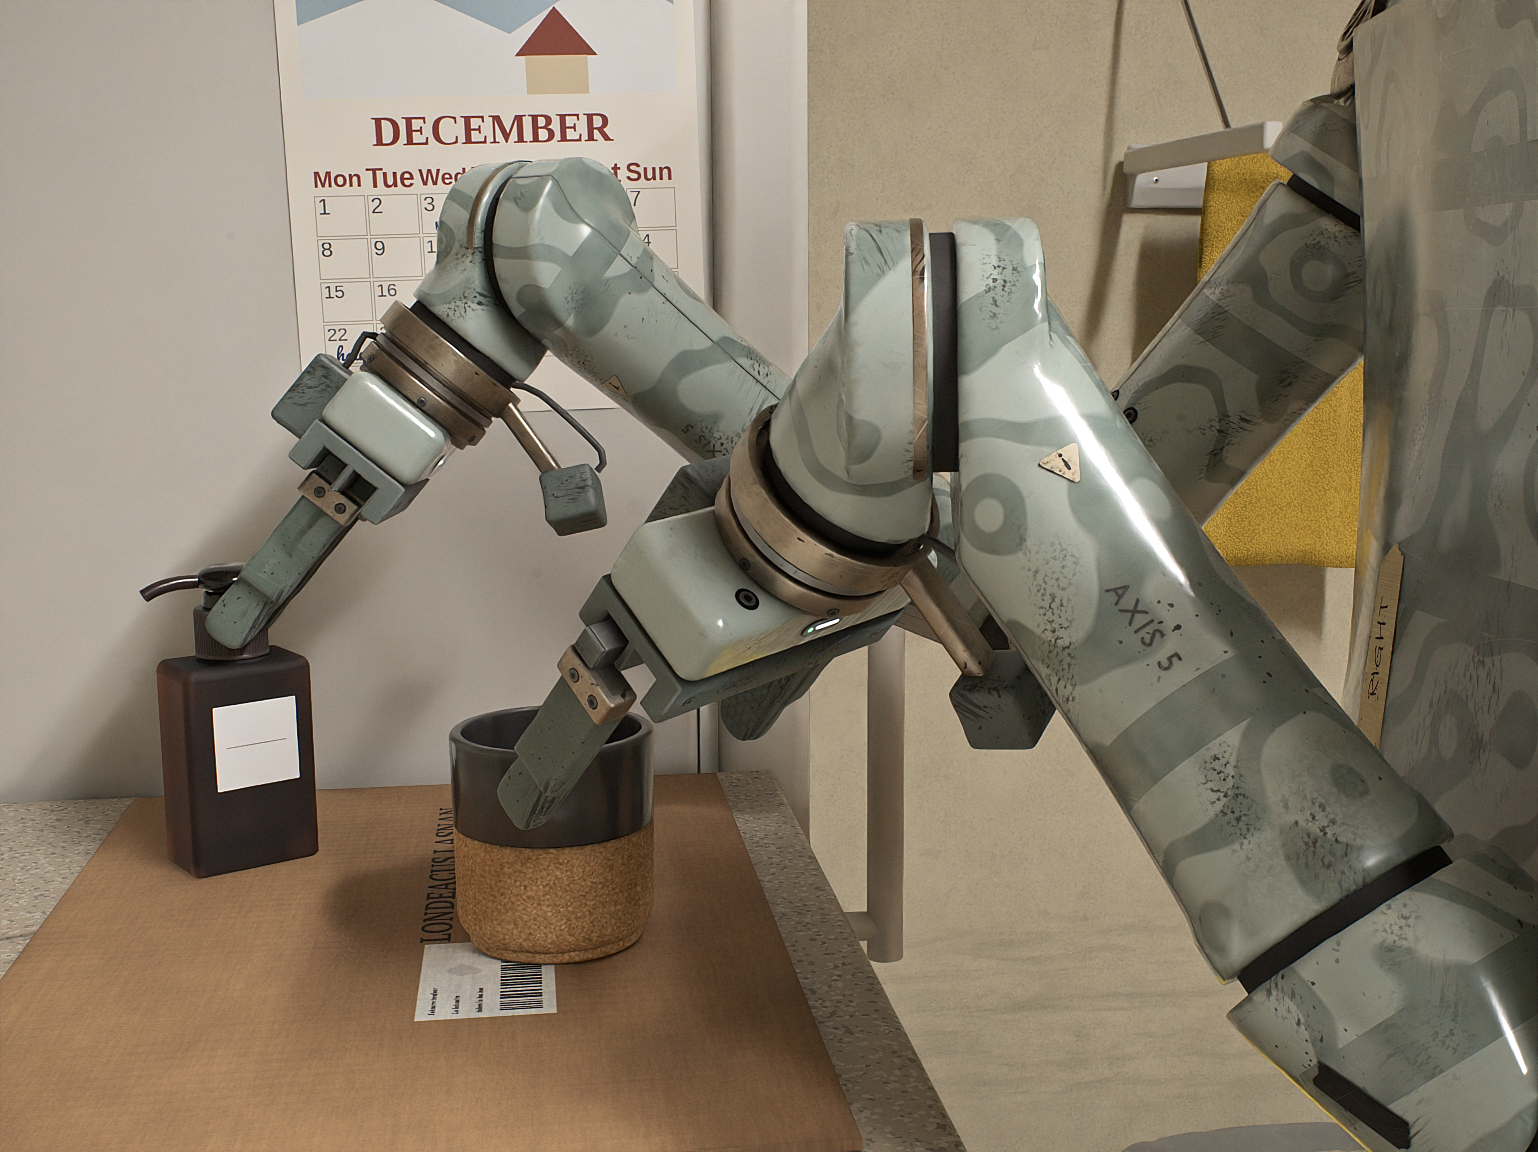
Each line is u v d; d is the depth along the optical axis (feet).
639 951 2.318
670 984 2.209
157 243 3.004
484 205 2.544
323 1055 2.012
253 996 2.179
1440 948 1.357
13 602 3.066
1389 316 2.124
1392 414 2.014
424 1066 1.982
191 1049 2.029
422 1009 2.137
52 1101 1.903
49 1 2.921
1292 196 2.605
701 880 2.590
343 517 2.539
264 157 3.005
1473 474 1.735
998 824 7.049
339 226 3.038
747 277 3.148
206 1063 1.993
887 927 3.499
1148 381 2.715
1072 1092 7.280
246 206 3.014
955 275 1.647
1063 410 1.602
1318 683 1.535
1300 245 2.583
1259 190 6.183
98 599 3.085
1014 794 7.038
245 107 2.989
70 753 3.120
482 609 3.178
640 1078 1.949
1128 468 1.590
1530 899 1.414
